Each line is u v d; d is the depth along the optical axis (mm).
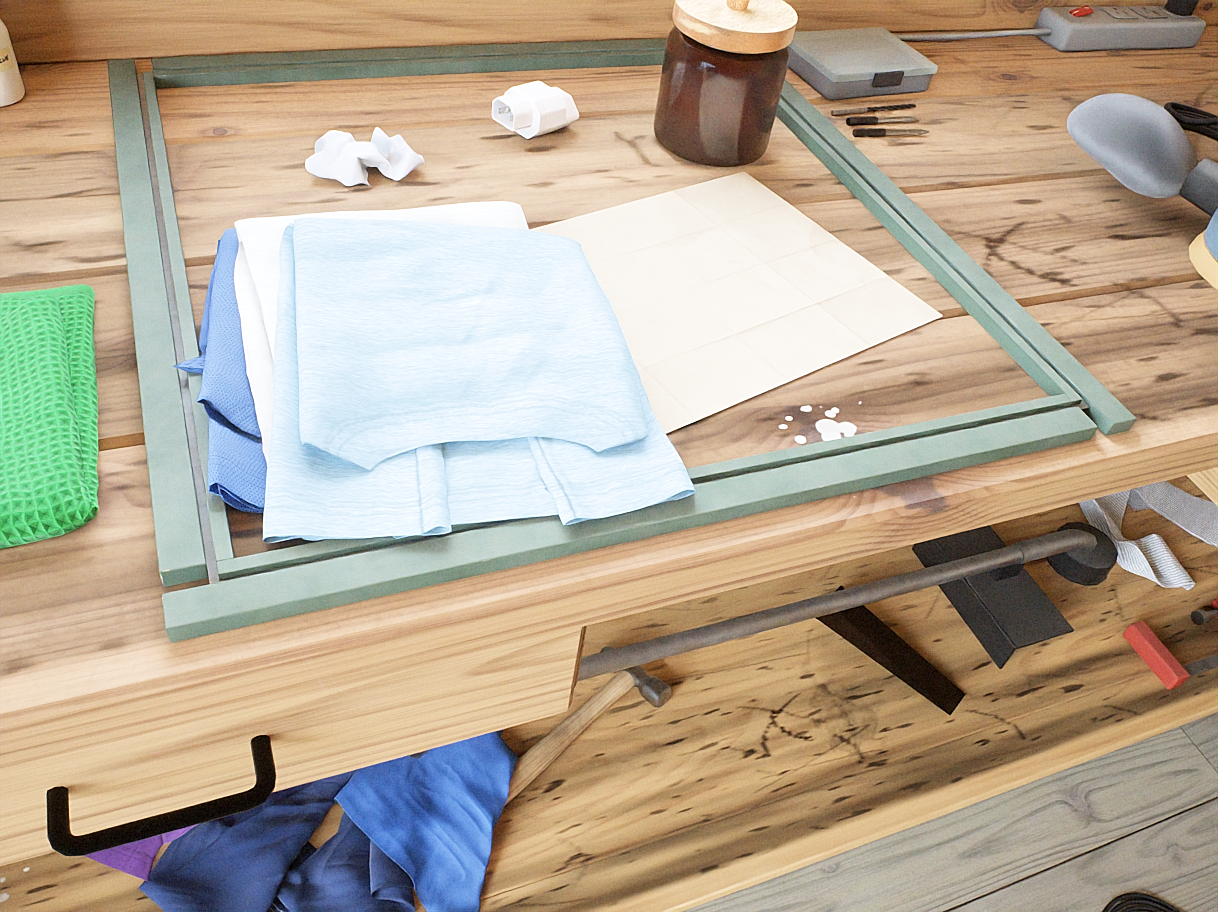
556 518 499
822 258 720
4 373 504
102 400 532
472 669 547
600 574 492
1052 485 596
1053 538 1372
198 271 620
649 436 547
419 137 770
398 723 558
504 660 553
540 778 1146
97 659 424
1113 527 1506
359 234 591
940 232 749
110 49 786
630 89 876
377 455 509
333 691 513
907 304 692
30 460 466
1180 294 754
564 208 725
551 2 893
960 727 1268
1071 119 837
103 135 715
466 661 540
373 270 581
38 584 446
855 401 612
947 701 1287
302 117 769
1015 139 909
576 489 507
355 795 1079
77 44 774
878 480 556
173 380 533
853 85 910
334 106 787
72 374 525
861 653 1329
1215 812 1481
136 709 425
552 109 772
